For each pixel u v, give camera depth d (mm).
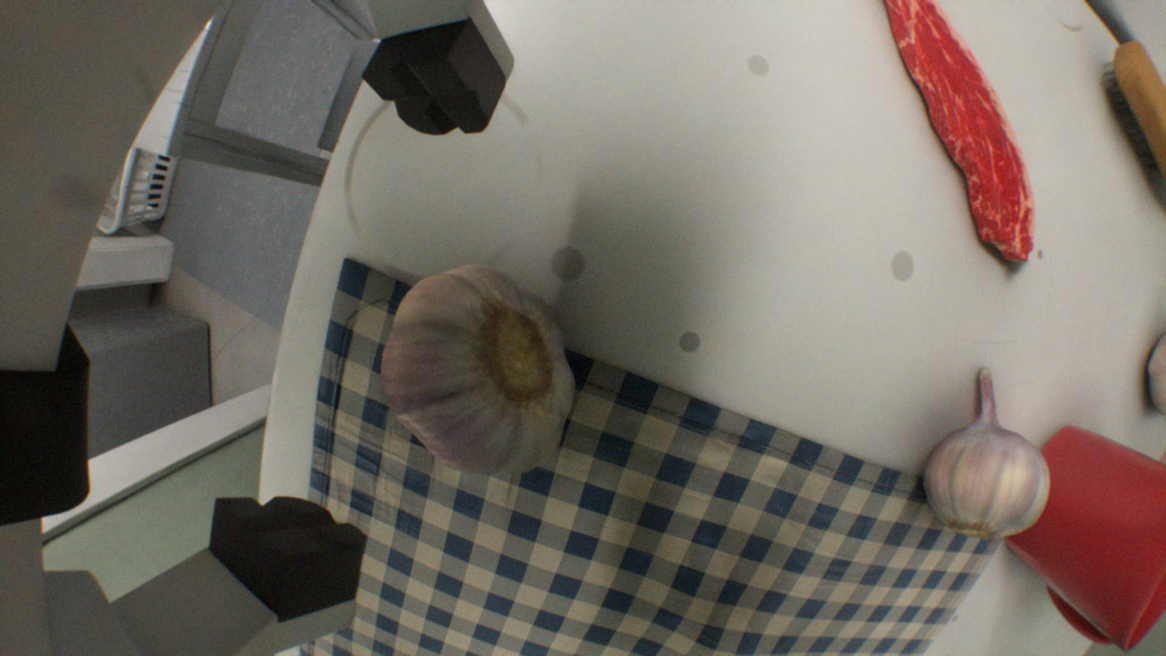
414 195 144
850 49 124
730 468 146
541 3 131
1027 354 132
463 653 170
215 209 1187
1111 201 115
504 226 143
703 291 141
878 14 120
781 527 149
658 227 139
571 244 142
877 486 143
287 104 1121
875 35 122
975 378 136
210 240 1203
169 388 1063
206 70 282
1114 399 127
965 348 135
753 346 142
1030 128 118
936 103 116
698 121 134
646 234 140
